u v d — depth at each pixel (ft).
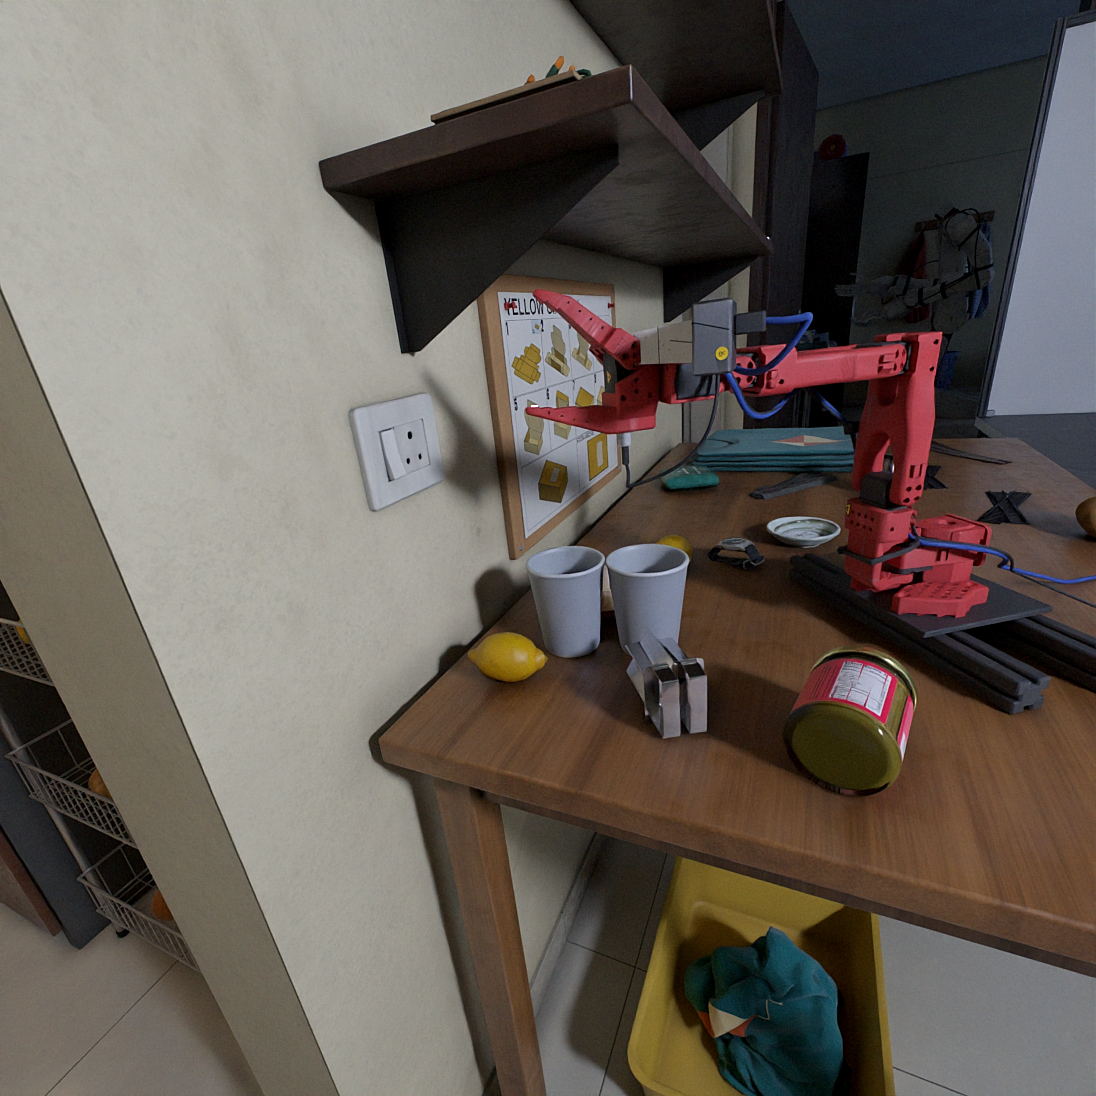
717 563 2.545
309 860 1.522
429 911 2.086
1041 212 4.877
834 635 1.896
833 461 3.712
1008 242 16.886
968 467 3.519
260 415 1.277
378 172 1.310
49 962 3.718
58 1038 3.279
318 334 1.407
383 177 1.343
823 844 1.167
